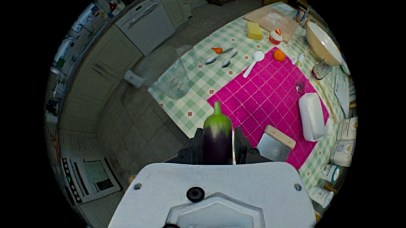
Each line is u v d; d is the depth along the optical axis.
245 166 0.053
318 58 0.260
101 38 0.610
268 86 0.320
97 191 0.652
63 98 0.522
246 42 0.365
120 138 1.276
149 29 0.992
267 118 0.305
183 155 0.091
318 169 0.222
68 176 0.402
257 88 0.326
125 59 1.090
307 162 0.246
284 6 0.380
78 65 0.539
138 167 1.157
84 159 0.777
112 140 1.304
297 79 0.299
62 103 0.529
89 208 0.401
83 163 0.753
